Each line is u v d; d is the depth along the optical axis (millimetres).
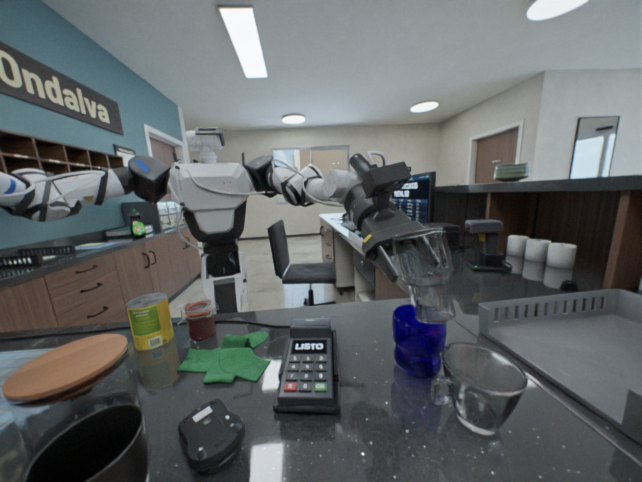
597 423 302
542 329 493
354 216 466
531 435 292
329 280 1796
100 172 711
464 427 306
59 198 636
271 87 3524
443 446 285
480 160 4891
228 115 4609
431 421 316
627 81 3578
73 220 1978
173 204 2879
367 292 1653
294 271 1979
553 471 254
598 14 2343
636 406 272
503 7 2179
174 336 549
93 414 243
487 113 4510
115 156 2201
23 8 1705
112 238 2217
